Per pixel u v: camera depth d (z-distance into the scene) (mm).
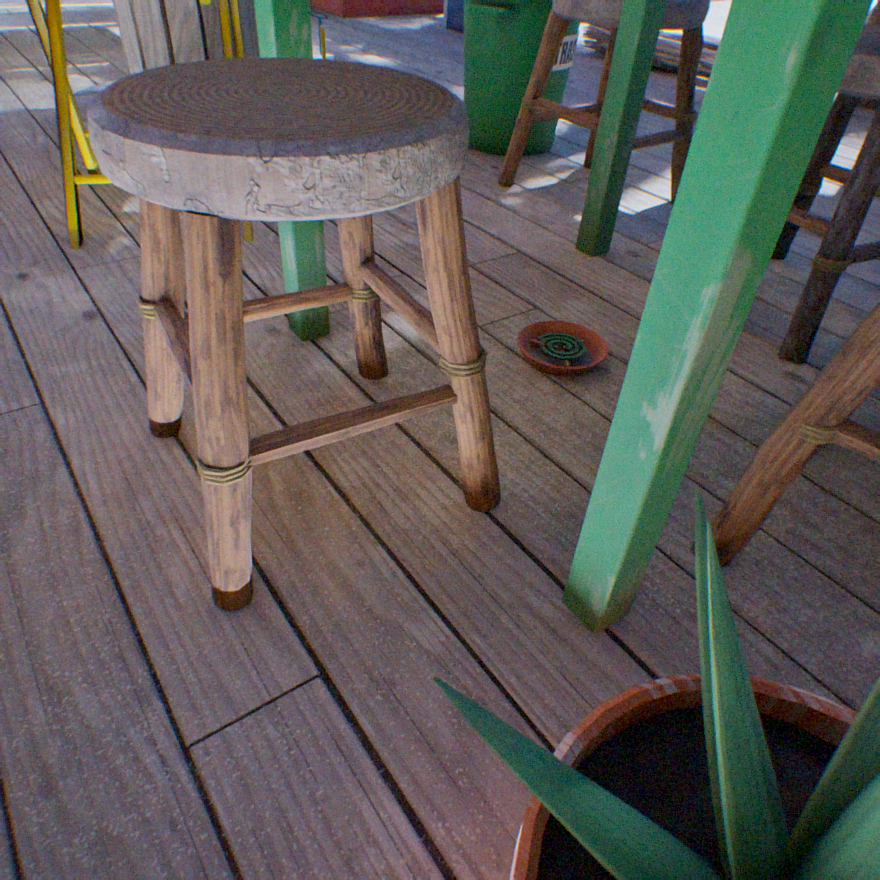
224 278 547
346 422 685
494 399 1036
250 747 604
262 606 722
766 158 394
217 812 562
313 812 564
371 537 804
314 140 497
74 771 581
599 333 1207
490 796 580
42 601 714
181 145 491
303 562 770
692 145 428
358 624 709
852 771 273
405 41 3410
